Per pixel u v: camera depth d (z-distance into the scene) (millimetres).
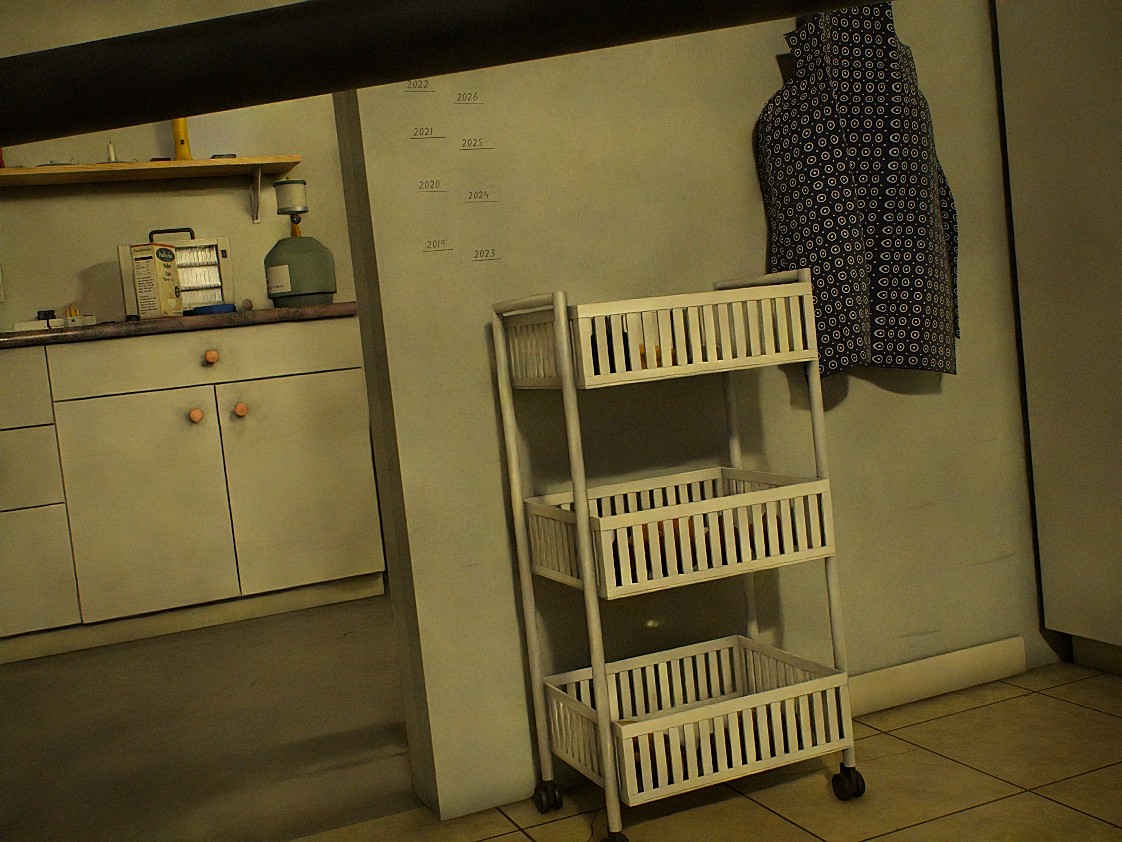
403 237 1885
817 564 2183
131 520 3435
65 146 3790
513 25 243
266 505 3575
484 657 1950
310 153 4074
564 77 1980
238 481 3544
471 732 1944
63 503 3370
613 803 1681
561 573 1788
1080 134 2124
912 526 2259
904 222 2126
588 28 242
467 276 1925
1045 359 2260
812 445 2174
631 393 2037
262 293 4025
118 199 3851
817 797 1863
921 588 2270
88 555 3395
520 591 1971
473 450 1935
